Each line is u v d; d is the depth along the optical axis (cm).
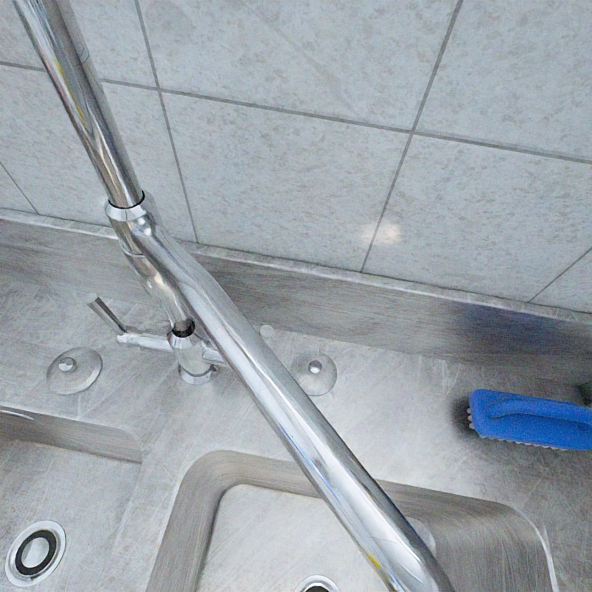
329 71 23.4
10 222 40.6
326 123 26.4
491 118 24.2
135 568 35.1
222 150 29.9
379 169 28.9
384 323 45.4
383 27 20.9
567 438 42.1
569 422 43.2
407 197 30.7
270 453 42.1
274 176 31.2
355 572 58.5
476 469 43.0
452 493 41.4
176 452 41.3
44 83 27.5
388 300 41.0
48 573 55.2
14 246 44.8
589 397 57.2
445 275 38.4
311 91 24.7
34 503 60.3
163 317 51.4
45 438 59.5
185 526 44.4
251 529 60.7
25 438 63.7
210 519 58.2
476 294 39.5
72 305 51.3
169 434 42.4
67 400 43.7
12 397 43.3
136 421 42.9
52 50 15.0
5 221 40.6
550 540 39.4
